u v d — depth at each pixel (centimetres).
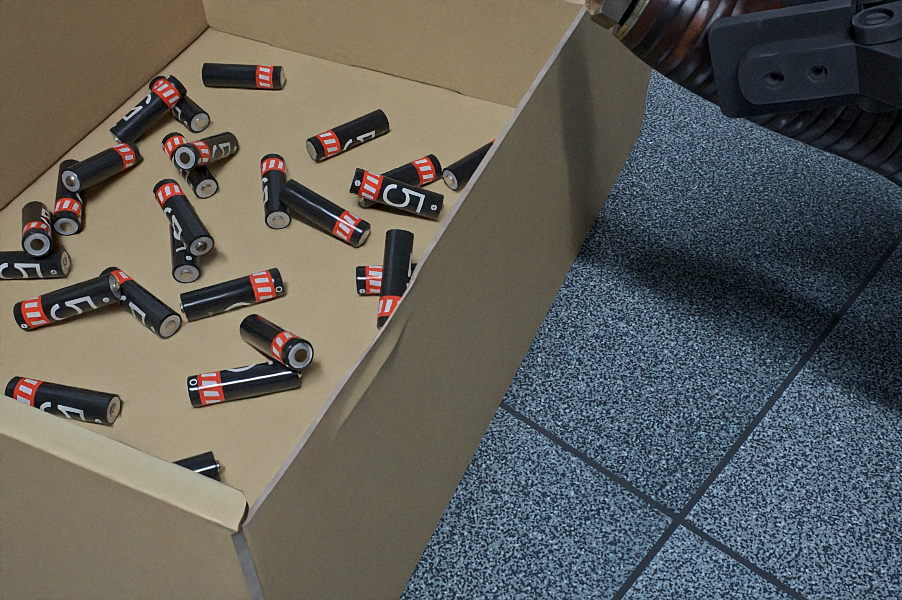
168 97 58.1
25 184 55.8
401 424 31.7
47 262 50.0
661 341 48.3
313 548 27.5
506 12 56.7
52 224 52.4
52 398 44.0
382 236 53.1
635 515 41.7
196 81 63.0
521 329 44.8
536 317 47.3
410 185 53.0
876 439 44.3
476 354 38.4
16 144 54.2
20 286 50.6
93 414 43.8
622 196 55.6
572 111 41.2
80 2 55.5
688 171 57.1
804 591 39.3
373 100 61.5
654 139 59.2
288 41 64.9
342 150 57.6
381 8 60.1
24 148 54.9
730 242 53.0
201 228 49.7
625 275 51.4
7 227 53.7
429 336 31.6
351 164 57.2
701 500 42.2
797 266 51.8
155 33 62.3
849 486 42.6
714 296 50.3
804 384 46.4
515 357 45.5
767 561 40.2
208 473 41.5
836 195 55.6
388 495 32.9
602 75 44.7
